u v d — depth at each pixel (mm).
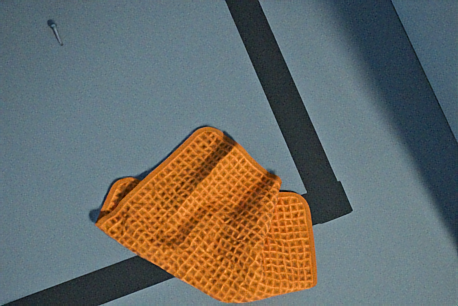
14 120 993
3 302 940
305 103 1003
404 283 952
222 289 931
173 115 997
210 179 963
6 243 957
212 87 1007
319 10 1034
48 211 966
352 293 948
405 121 1000
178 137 991
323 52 1020
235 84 1008
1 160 981
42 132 990
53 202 969
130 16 1028
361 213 971
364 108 1003
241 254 931
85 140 988
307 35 1025
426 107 1004
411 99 1007
